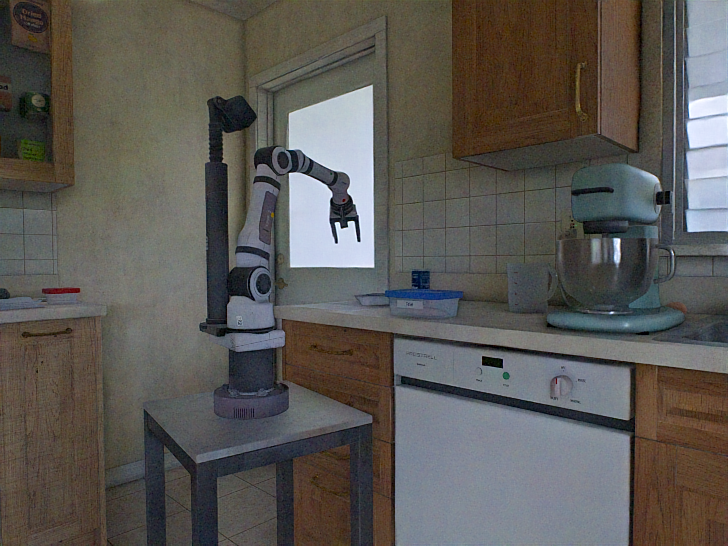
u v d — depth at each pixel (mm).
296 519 1691
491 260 1813
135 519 2098
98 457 1830
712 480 866
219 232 1199
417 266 2049
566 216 1615
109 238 2392
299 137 2747
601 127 1253
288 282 2823
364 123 2404
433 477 1294
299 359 1656
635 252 1001
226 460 928
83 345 1787
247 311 1117
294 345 1678
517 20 1379
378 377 1411
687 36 1432
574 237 1587
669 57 1415
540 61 1337
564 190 1622
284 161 1211
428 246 2007
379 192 2173
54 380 1724
